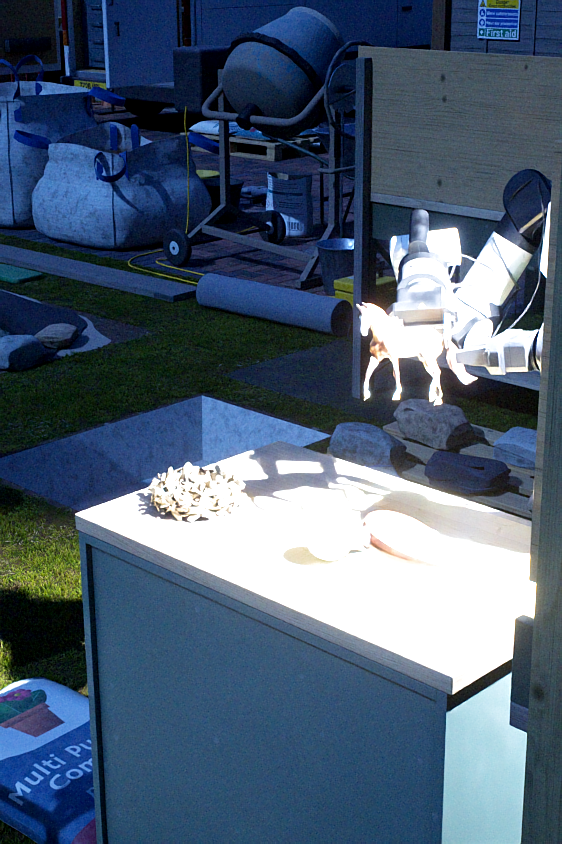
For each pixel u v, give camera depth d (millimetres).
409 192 5378
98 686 2488
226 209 8329
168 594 2273
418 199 5356
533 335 2144
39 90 9865
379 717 1988
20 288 7652
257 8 13429
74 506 5340
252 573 2153
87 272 7853
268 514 2376
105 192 8433
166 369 6187
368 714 2003
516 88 4925
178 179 8726
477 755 1961
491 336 2703
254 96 7632
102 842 2590
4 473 5151
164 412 5691
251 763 2227
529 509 4164
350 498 2439
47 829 2847
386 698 1968
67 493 5336
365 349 5725
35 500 4751
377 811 2041
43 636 3806
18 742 3061
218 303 7078
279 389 5902
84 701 3224
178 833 2424
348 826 2096
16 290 7602
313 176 11225
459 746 1920
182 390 5890
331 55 7719
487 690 1940
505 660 1941
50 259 8181
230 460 2625
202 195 8837
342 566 2175
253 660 2159
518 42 12356
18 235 9047
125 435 5546
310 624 2025
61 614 3935
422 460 4719
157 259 8359
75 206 8540
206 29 13022
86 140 9149
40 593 4072
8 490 4839
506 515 2365
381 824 2042
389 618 2007
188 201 8328
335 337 6672
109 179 8253
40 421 5511
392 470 4564
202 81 8035
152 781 2442
